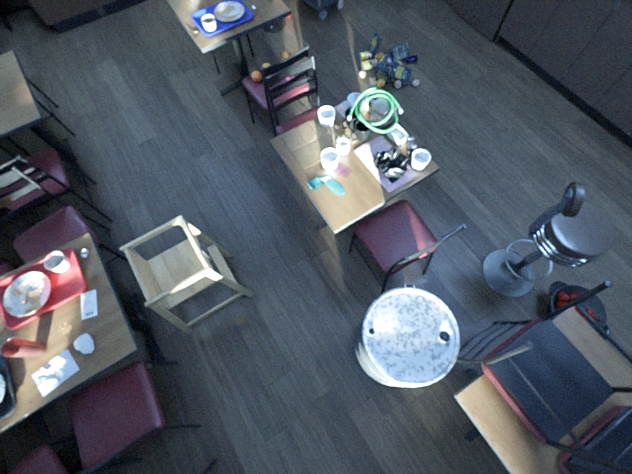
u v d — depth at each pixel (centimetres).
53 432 211.4
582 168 279.8
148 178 283.5
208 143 296.7
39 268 174.1
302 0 369.9
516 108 305.8
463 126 299.0
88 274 172.7
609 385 141.6
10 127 211.1
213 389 219.3
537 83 317.0
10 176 188.8
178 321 204.5
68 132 304.0
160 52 342.0
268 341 230.3
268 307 239.4
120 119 308.9
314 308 238.6
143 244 260.1
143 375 178.3
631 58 250.9
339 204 186.1
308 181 191.2
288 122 242.4
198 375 222.7
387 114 193.7
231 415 213.2
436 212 266.4
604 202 267.2
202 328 234.5
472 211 266.2
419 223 209.6
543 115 302.1
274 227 263.8
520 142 291.2
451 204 269.0
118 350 157.9
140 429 168.1
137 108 313.7
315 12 361.9
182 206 272.5
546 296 239.1
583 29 266.9
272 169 284.9
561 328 158.3
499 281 241.6
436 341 159.2
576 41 275.3
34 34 355.2
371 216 212.4
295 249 256.3
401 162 192.6
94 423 169.4
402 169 193.3
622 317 232.6
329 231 261.6
